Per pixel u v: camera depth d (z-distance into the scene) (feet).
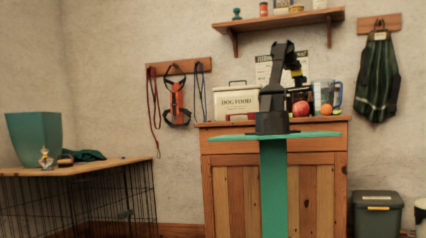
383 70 6.136
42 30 7.349
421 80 6.196
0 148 6.489
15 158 6.788
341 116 5.326
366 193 6.353
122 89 7.773
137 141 7.934
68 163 6.087
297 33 6.582
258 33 6.768
